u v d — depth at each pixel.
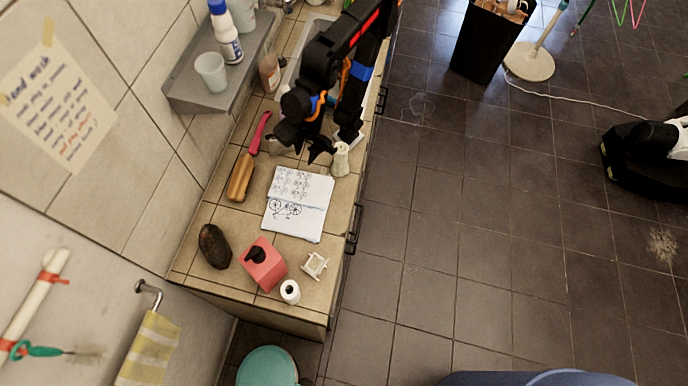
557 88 2.358
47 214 0.498
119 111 0.594
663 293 1.726
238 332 1.488
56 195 0.508
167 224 0.811
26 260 0.488
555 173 2.037
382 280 1.711
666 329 1.647
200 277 0.854
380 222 1.855
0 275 0.456
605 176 2.038
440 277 1.728
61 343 0.580
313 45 0.634
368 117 1.106
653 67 2.485
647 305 1.696
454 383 1.335
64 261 0.527
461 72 2.363
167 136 0.743
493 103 2.276
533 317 1.652
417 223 1.860
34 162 0.464
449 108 2.244
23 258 0.483
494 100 2.289
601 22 2.704
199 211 0.936
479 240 1.826
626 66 2.481
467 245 1.811
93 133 0.548
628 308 1.687
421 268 1.746
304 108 0.635
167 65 0.695
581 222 1.894
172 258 0.865
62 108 0.487
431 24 2.626
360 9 0.688
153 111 0.681
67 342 0.592
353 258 1.759
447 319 1.636
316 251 0.895
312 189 0.963
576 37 2.611
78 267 0.583
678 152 1.770
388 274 1.726
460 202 1.927
